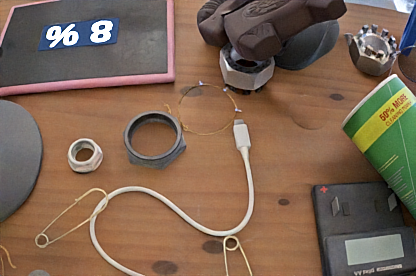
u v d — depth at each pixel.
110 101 0.396
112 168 0.358
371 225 0.320
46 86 0.395
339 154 0.370
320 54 0.427
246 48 0.330
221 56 0.393
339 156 0.369
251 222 0.334
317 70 0.423
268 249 0.322
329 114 0.394
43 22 0.444
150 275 0.309
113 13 0.449
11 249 0.313
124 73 0.401
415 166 0.285
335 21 0.425
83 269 0.308
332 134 0.381
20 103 0.394
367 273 0.286
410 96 0.302
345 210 0.326
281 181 0.355
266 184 0.353
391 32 0.462
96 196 0.343
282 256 0.319
